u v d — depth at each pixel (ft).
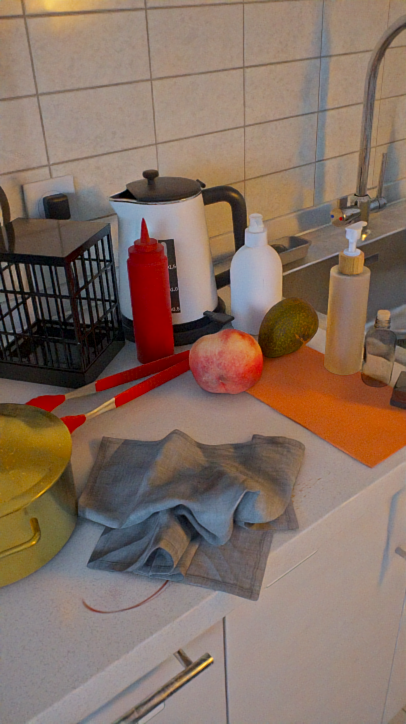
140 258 2.647
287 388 2.687
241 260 2.992
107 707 1.903
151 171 2.892
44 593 1.822
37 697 1.550
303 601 2.466
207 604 1.790
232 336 2.554
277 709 2.707
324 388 2.674
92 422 2.550
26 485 1.780
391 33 3.609
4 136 2.932
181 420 2.535
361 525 2.533
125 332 3.124
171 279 2.946
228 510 1.843
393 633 3.270
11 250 2.532
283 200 4.248
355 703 3.314
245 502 1.951
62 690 1.563
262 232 2.953
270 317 2.855
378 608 3.000
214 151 3.728
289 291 3.874
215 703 2.329
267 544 1.939
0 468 1.800
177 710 2.174
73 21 2.930
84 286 2.629
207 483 2.065
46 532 1.860
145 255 2.638
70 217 3.187
